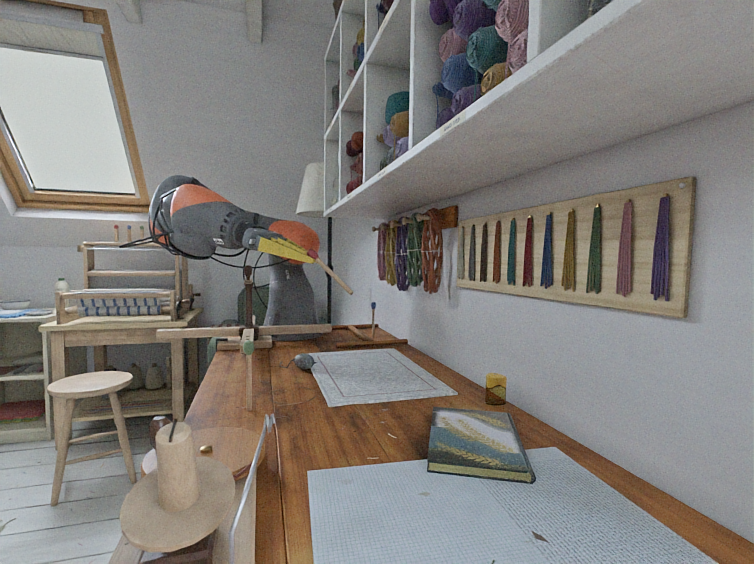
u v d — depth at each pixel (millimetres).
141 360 2754
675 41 319
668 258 510
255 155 2416
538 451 614
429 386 913
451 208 1087
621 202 580
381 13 975
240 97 2171
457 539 417
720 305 466
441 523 443
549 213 720
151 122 2166
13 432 2132
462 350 1064
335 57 1572
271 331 1345
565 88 407
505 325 876
